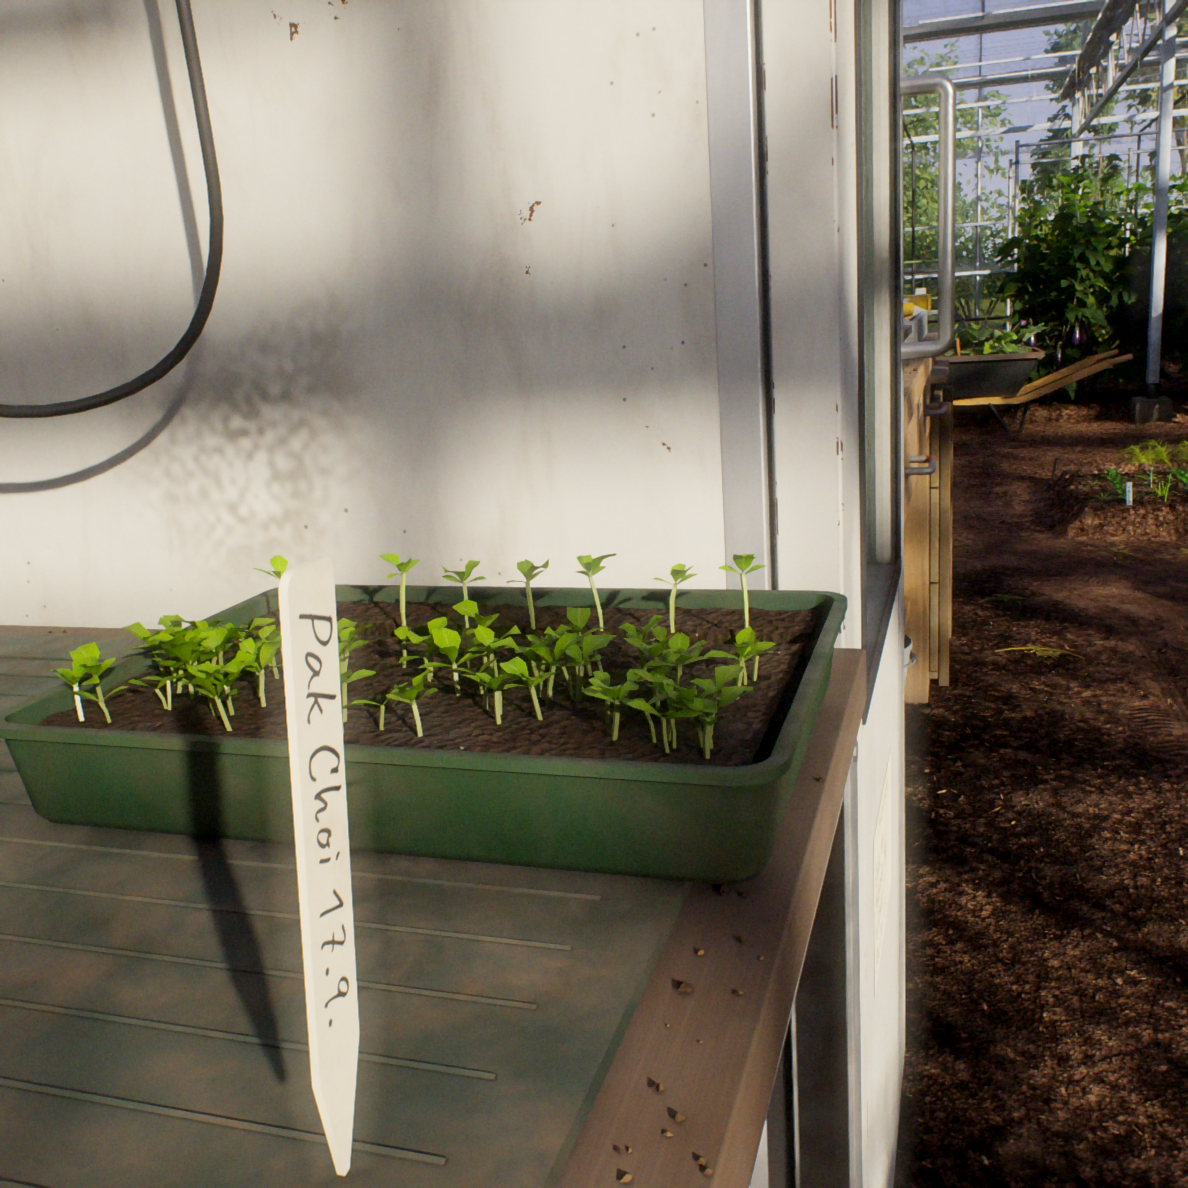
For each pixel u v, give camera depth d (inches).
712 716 15.63
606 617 21.80
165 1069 11.96
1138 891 73.83
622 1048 12.04
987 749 97.22
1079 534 169.78
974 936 70.20
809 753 19.22
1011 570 153.79
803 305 23.85
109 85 27.29
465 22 24.42
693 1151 10.54
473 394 26.45
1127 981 64.79
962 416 318.91
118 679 20.07
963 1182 51.31
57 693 18.76
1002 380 277.38
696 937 14.01
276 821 16.43
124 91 27.21
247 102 26.35
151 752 16.65
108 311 28.84
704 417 24.98
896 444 43.47
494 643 17.37
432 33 24.69
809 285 23.72
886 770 39.19
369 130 25.64
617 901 14.65
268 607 24.36
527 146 24.68
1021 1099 56.14
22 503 31.15
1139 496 176.62
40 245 28.96
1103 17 335.42
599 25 23.62
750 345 24.26
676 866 14.69
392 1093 11.35
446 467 27.11
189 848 16.95
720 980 13.10
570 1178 10.31
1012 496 203.46
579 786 14.68
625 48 23.58
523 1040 12.03
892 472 43.70
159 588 30.48
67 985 13.62
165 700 18.65
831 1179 27.66
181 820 16.97
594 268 24.89
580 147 24.35
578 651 17.39
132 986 13.51
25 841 17.51
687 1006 12.67
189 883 15.89
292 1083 11.60
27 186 28.65
